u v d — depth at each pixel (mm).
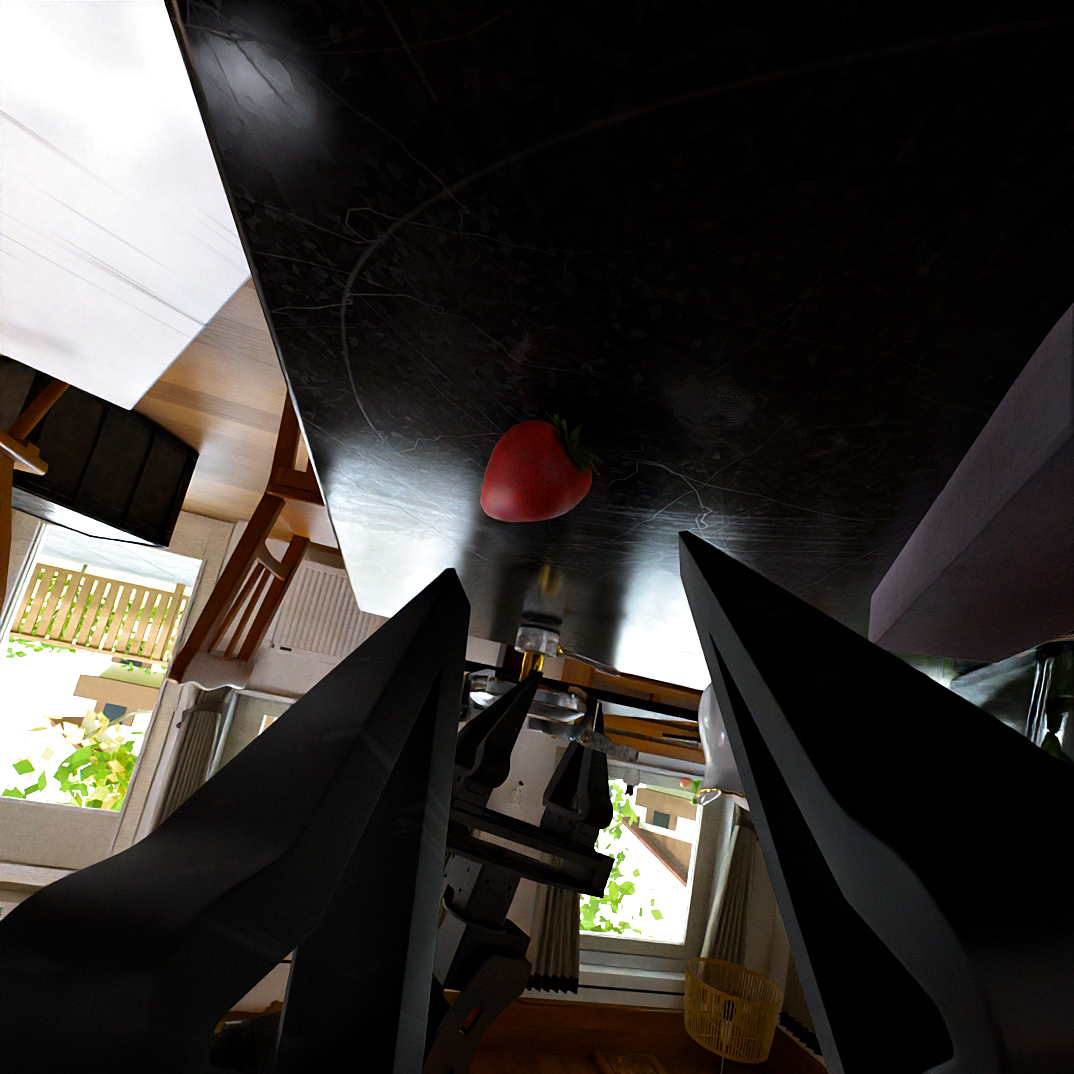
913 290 82
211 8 64
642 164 72
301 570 3202
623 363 110
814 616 69
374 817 85
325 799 61
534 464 124
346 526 260
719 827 3977
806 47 57
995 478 98
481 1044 3209
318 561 3328
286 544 3290
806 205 73
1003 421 97
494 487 131
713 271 85
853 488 139
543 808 3512
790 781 60
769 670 63
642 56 60
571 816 355
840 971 66
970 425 108
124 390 457
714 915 3632
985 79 57
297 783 64
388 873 81
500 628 469
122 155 237
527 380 122
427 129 72
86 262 309
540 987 3226
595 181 75
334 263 99
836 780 50
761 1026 2366
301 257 99
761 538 181
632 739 3681
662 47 59
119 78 204
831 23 55
